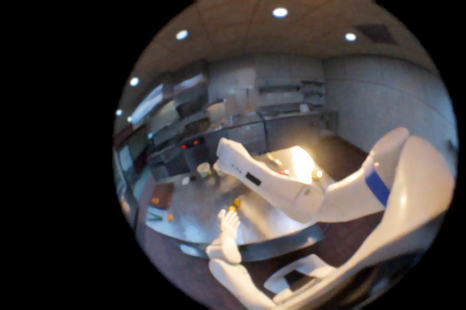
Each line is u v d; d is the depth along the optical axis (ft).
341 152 9.170
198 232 1.168
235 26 2.018
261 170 1.110
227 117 8.294
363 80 6.034
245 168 1.118
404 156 0.225
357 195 0.521
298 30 3.333
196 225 1.292
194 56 3.062
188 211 1.521
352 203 0.537
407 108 3.134
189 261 1.198
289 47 6.267
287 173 2.416
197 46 2.167
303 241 2.806
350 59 6.024
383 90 4.669
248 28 2.590
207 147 6.623
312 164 2.973
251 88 8.485
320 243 3.277
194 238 1.004
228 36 2.782
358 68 5.845
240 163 1.154
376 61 3.794
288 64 8.481
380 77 4.345
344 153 8.997
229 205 1.906
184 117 6.621
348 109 8.842
